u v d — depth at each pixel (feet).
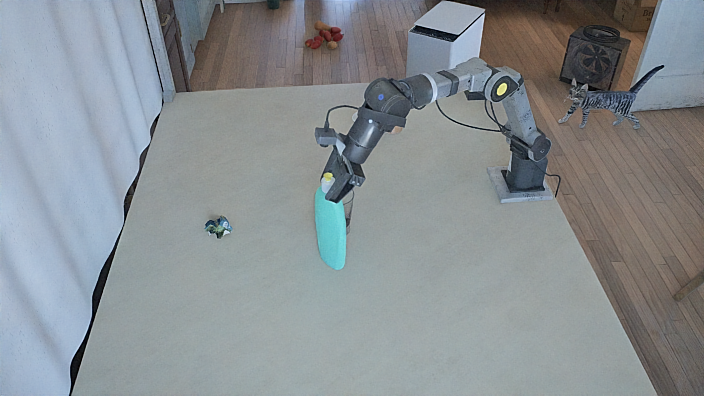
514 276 4.088
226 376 3.500
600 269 7.493
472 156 5.177
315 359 3.588
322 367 3.543
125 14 4.964
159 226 4.523
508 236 4.396
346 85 6.166
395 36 12.837
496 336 3.701
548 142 4.465
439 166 5.070
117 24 4.671
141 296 3.984
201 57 12.182
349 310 3.877
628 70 11.590
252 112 5.778
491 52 12.210
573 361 3.548
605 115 10.308
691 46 9.627
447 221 4.532
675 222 8.152
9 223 2.924
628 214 8.295
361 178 3.466
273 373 3.514
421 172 5.008
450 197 4.751
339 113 5.744
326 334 3.731
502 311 3.854
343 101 5.917
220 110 5.815
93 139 4.052
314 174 5.003
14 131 3.049
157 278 4.109
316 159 5.167
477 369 3.518
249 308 3.898
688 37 9.502
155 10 5.442
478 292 3.982
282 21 13.528
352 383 3.456
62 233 3.577
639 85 9.447
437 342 3.673
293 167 5.082
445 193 4.791
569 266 4.153
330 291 4.005
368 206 4.677
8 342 2.828
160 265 4.206
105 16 4.470
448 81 3.577
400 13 13.805
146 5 5.375
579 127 10.018
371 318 3.824
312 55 12.218
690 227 8.070
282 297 3.968
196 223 4.545
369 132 3.465
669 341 6.615
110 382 3.468
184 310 3.889
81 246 3.854
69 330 3.542
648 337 6.665
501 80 3.714
